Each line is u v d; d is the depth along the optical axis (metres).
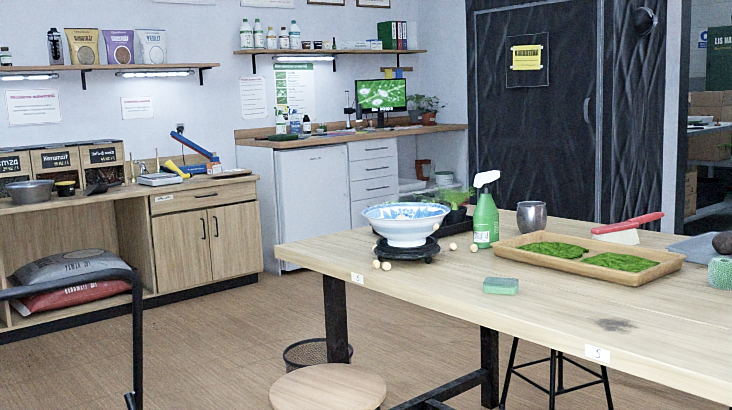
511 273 1.631
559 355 2.544
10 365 3.107
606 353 1.166
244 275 4.188
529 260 1.700
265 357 3.083
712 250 1.746
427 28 5.595
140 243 3.883
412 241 1.753
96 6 4.000
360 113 4.951
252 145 4.490
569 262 1.592
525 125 4.201
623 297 1.415
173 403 2.656
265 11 4.735
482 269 1.679
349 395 1.668
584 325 1.264
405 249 1.727
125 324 3.614
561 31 3.897
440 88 5.574
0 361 3.160
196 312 3.766
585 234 2.005
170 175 3.917
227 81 4.604
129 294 3.828
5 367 3.085
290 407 1.618
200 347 3.238
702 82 7.329
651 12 3.755
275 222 4.390
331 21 5.107
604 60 3.698
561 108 3.965
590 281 1.538
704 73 7.298
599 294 1.442
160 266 3.805
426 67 5.669
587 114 3.791
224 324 3.549
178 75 4.375
